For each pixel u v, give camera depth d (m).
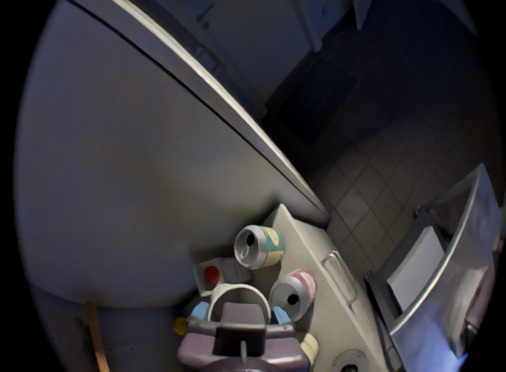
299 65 1.578
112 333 0.218
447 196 0.350
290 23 1.236
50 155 0.056
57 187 0.076
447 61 0.578
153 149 0.162
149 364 0.253
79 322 0.097
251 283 0.373
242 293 0.238
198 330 0.101
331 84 1.332
